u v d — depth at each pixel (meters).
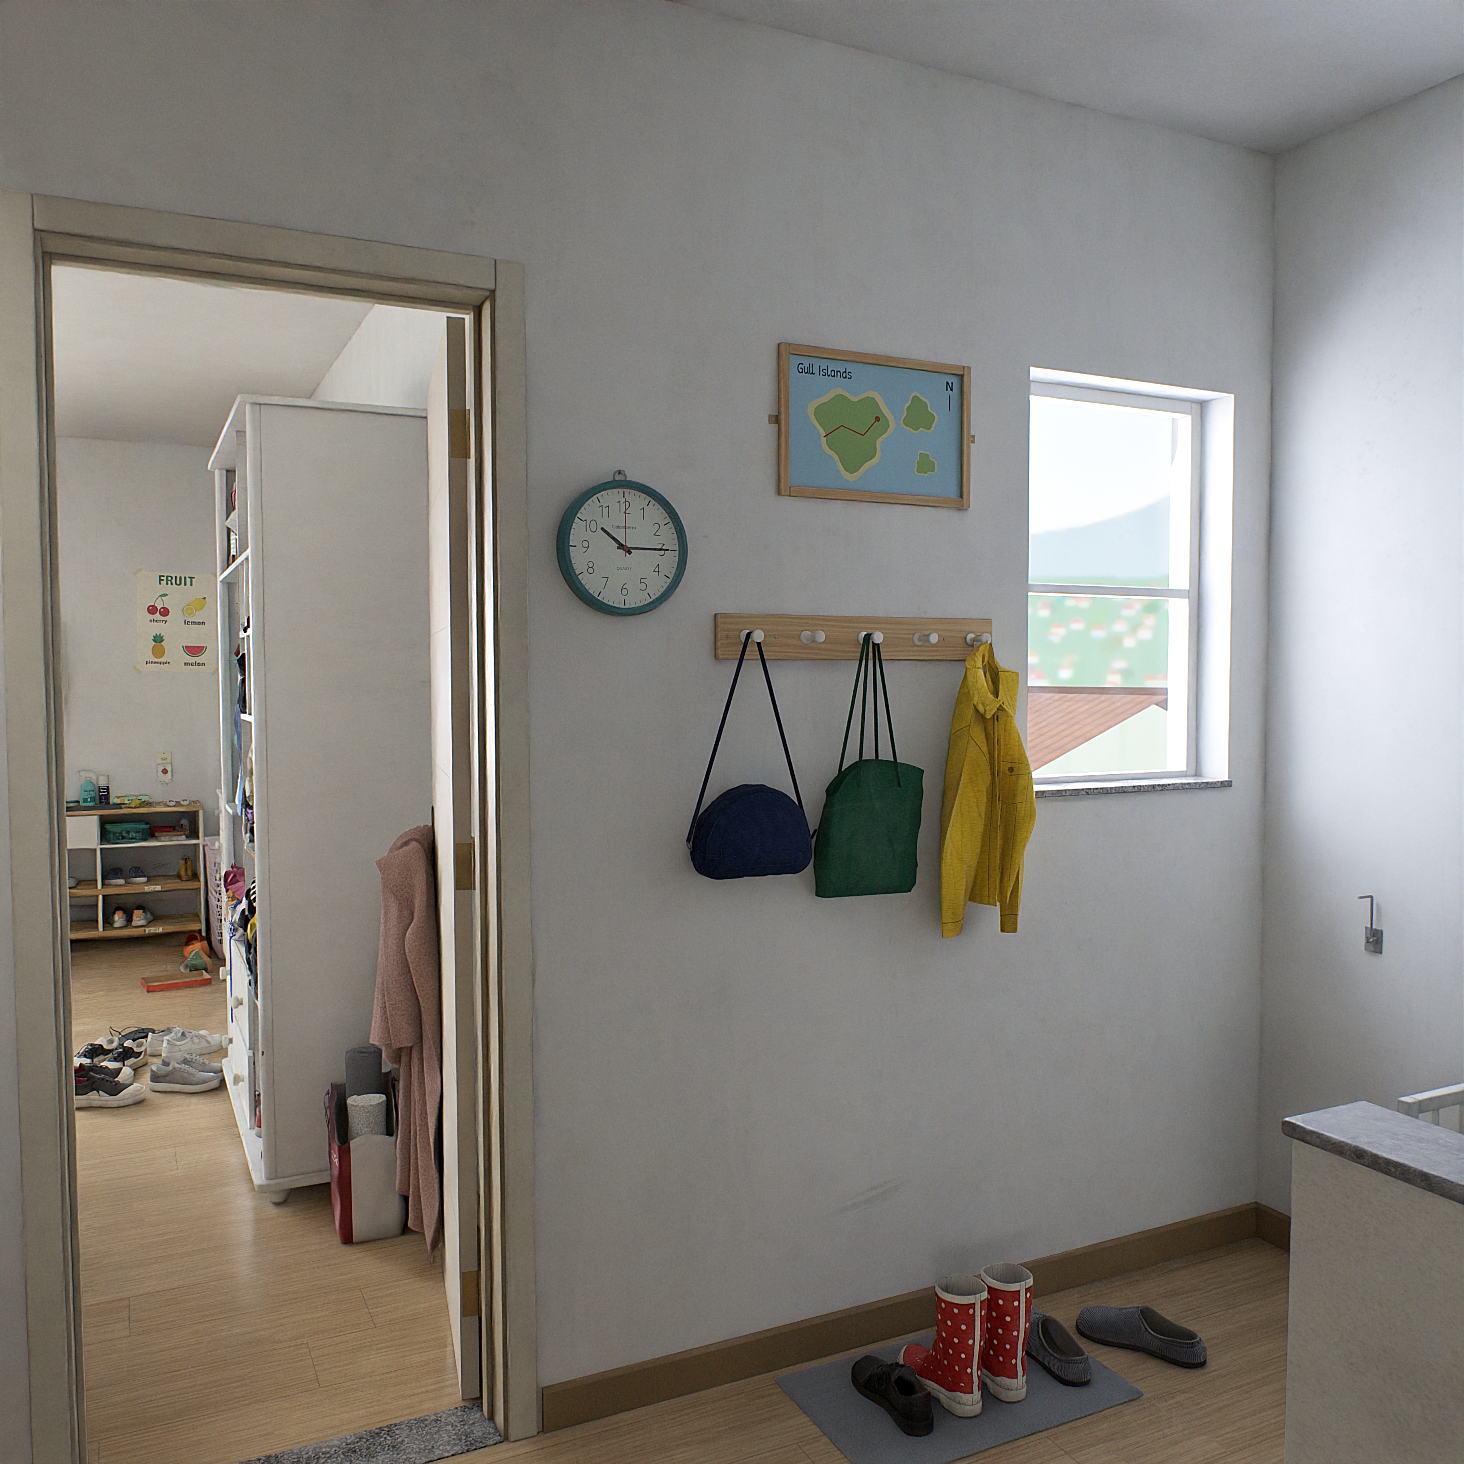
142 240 1.978
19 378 1.912
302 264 2.088
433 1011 2.842
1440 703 2.720
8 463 1.910
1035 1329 2.601
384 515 3.428
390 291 2.212
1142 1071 3.006
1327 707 2.977
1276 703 3.108
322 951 3.406
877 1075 2.672
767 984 2.545
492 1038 2.337
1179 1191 3.078
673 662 2.423
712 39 2.402
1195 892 3.057
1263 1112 3.172
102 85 1.953
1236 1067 3.146
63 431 6.490
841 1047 2.629
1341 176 2.905
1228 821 3.095
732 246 2.439
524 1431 2.345
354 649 3.409
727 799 2.411
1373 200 2.833
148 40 1.979
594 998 2.382
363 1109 3.211
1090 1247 2.948
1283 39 2.499
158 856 6.915
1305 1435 1.758
